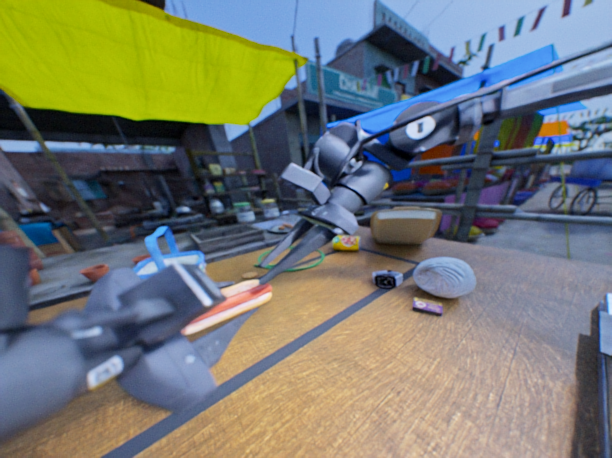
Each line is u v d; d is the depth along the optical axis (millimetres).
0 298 80
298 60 1570
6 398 75
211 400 267
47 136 4097
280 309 450
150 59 1270
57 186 5963
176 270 114
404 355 312
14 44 1042
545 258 596
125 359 115
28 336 93
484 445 204
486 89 163
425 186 2930
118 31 1074
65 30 1025
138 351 122
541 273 516
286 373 297
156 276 114
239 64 1461
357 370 294
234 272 666
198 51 1278
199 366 139
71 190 1944
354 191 234
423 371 285
